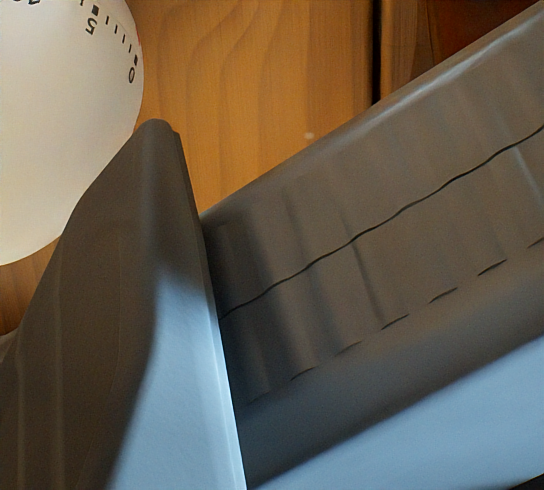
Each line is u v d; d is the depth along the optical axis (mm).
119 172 104
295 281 97
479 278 88
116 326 90
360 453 93
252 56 337
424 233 92
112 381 86
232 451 79
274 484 94
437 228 92
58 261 105
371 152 98
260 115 351
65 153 263
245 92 345
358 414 91
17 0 270
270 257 99
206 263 93
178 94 346
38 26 268
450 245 90
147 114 351
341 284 94
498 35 97
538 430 99
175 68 340
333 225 97
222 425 79
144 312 84
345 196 97
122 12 291
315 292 95
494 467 103
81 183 268
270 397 93
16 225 258
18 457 93
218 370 84
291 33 332
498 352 88
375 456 95
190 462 75
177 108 349
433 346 89
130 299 87
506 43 95
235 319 98
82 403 89
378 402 91
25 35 266
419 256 91
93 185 108
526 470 105
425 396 90
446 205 92
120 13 290
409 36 331
